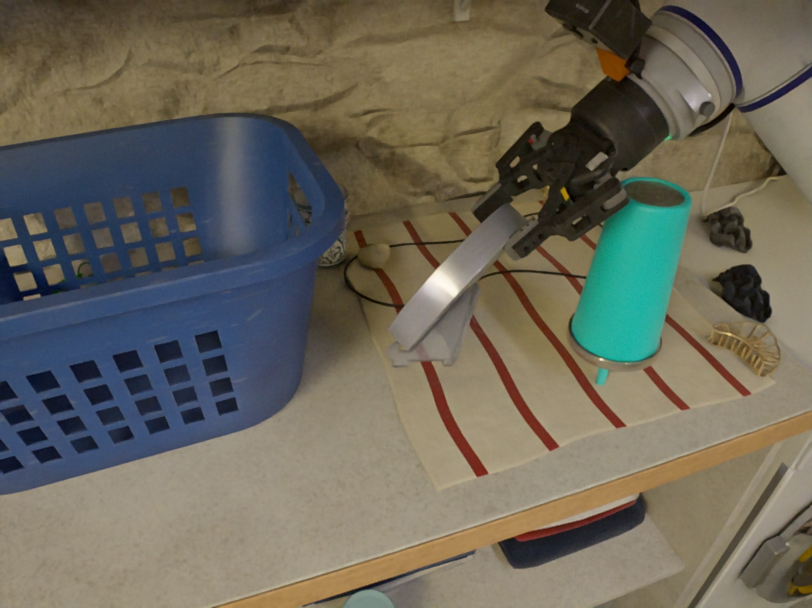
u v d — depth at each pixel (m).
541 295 0.815
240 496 0.560
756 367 0.693
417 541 0.524
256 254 0.460
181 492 0.563
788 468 0.790
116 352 0.479
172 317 0.476
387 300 0.807
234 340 0.522
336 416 0.642
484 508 0.550
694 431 0.622
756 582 0.949
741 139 1.194
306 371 0.698
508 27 0.894
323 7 0.792
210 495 0.561
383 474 0.581
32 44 0.703
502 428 0.627
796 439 0.769
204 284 0.442
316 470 0.585
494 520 0.540
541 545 0.947
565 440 0.612
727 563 0.942
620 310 0.566
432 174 1.004
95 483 0.570
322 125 0.890
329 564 0.506
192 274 0.438
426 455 0.598
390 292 0.822
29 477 0.546
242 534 0.528
